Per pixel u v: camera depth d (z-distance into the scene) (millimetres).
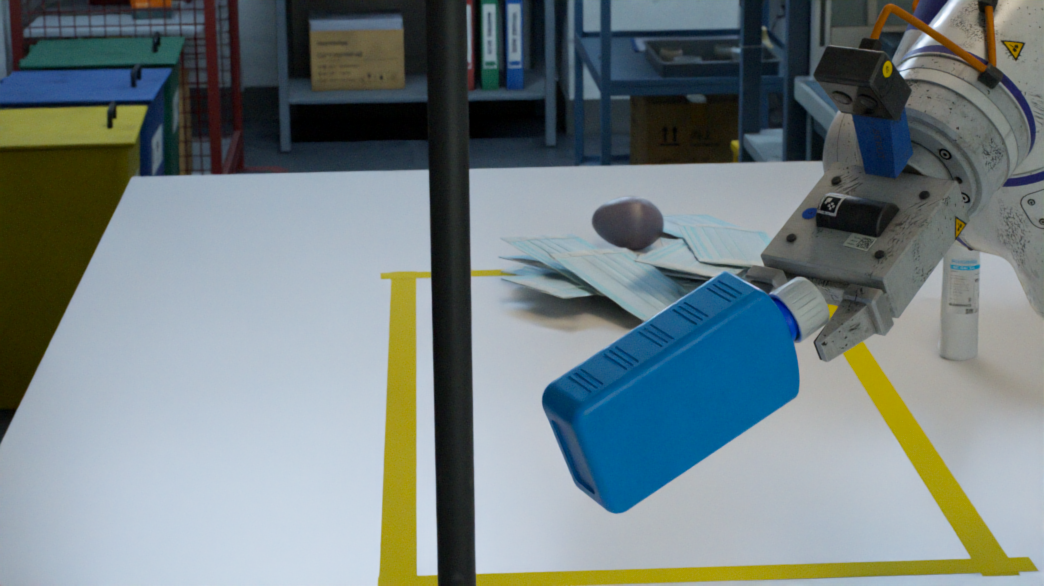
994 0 1399
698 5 7451
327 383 2019
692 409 1273
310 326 2198
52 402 1973
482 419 1917
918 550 1620
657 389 1256
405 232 2568
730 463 1804
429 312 2243
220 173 6117
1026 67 1388
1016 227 1479
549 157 7176
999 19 1401
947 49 1390
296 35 7775
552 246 2346
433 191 994
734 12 7465
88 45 5801
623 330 2174
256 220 2632
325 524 1682
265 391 1998
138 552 1631
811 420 1906
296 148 7355
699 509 1705
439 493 1031
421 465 1806
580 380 1259
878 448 1835
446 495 1028
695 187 2779
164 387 2012
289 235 2560
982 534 1648
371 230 2579
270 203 2717
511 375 2037
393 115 7860
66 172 4598
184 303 2284
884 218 1334
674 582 1567
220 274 2394
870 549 1623
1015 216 1471
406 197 2741
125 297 2308
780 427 1889
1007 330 2161
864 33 3986
